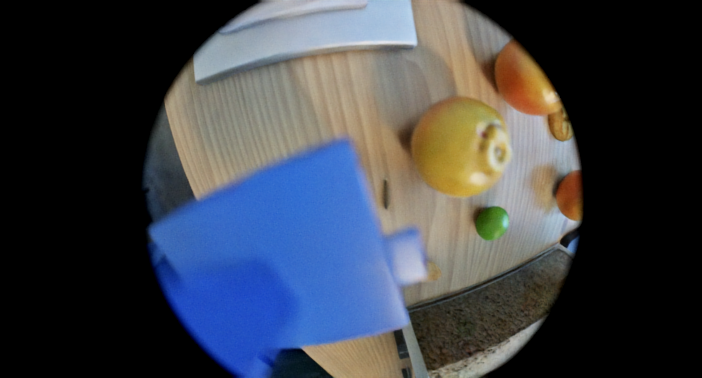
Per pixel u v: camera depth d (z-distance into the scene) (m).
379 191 0.174
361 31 0.110
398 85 0.140
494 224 0.166
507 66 0.104
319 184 0.051
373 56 0.129
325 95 0.138
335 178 0.051
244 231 0.054
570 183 0.163
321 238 0.058
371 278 0.066
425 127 0.111
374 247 0.061
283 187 0.050
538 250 0.246
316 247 0.059
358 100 0.142
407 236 0.061
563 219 0.229
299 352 1.675
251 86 0.127
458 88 0.143
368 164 0.164
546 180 0.192
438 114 0.104
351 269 0.064
